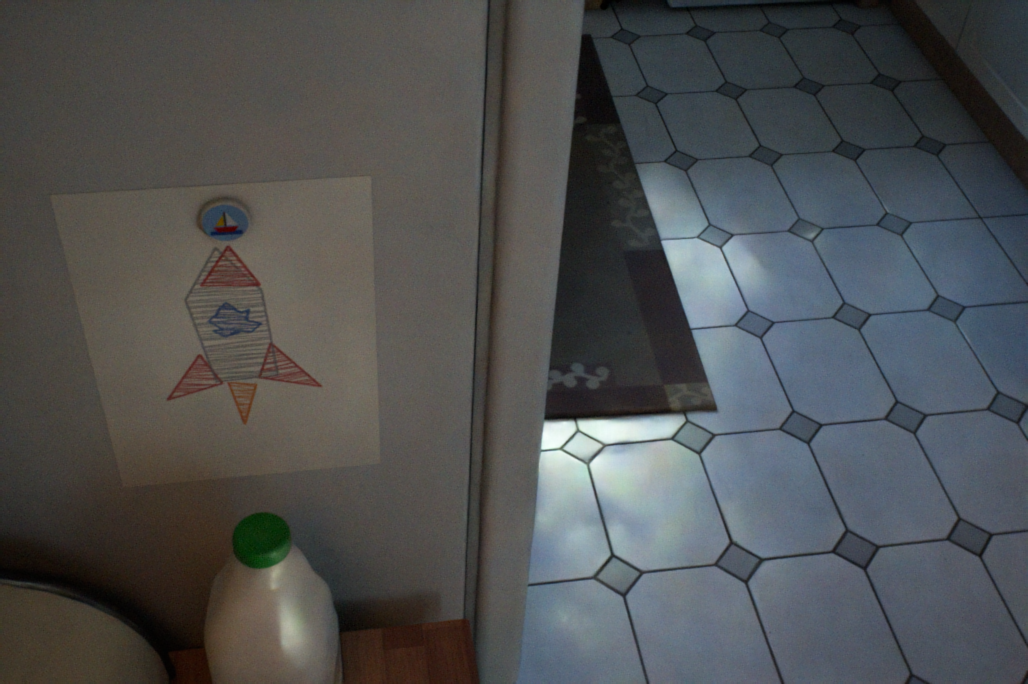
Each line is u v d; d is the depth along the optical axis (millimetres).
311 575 936
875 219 3132
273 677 915
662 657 2190
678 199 3158
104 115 790
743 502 2451
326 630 938
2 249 847
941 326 2851
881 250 3043
